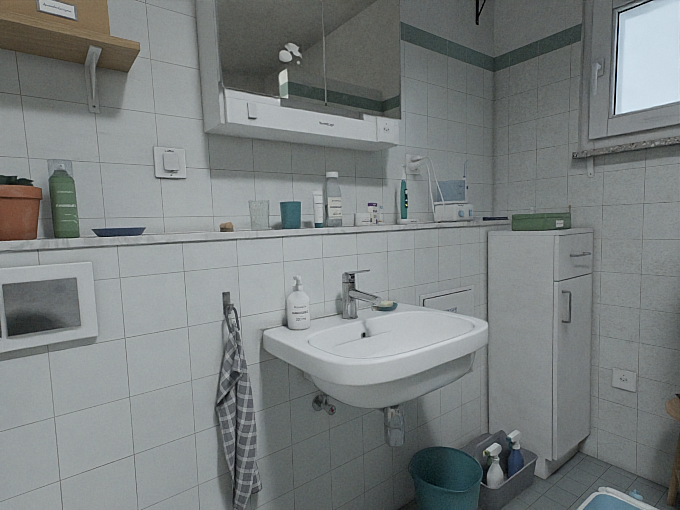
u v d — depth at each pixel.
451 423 1.801
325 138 1.379
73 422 0.925
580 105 1.856
